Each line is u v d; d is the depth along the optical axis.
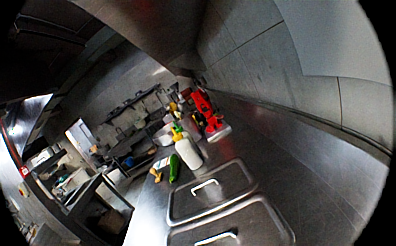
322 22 0.102
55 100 2.043
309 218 0.172
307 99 0.220
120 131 3.350
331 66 0.127
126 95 3.094
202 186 0.444
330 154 0.174
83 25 1.419
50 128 3.190
